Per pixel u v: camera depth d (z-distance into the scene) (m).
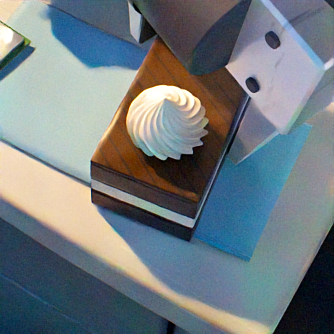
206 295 0.377
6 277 0.538
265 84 0.287
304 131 0.440
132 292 0.386
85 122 0.412
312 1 0.261
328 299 1.260
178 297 0.373
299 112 0.282
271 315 0.378
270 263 0.394
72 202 0.388
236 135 0.385
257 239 0.397
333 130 0.446
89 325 0.520
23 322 0.602
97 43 0.443
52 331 0.578
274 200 0.411
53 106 0.413
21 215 0.383
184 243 0.389
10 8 0.445
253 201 0.408
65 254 0.392
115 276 0.381
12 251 0.487
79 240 0.377
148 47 0.451
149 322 0.460
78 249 0.379
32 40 0.433
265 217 0.405
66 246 0.383
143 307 0.446
